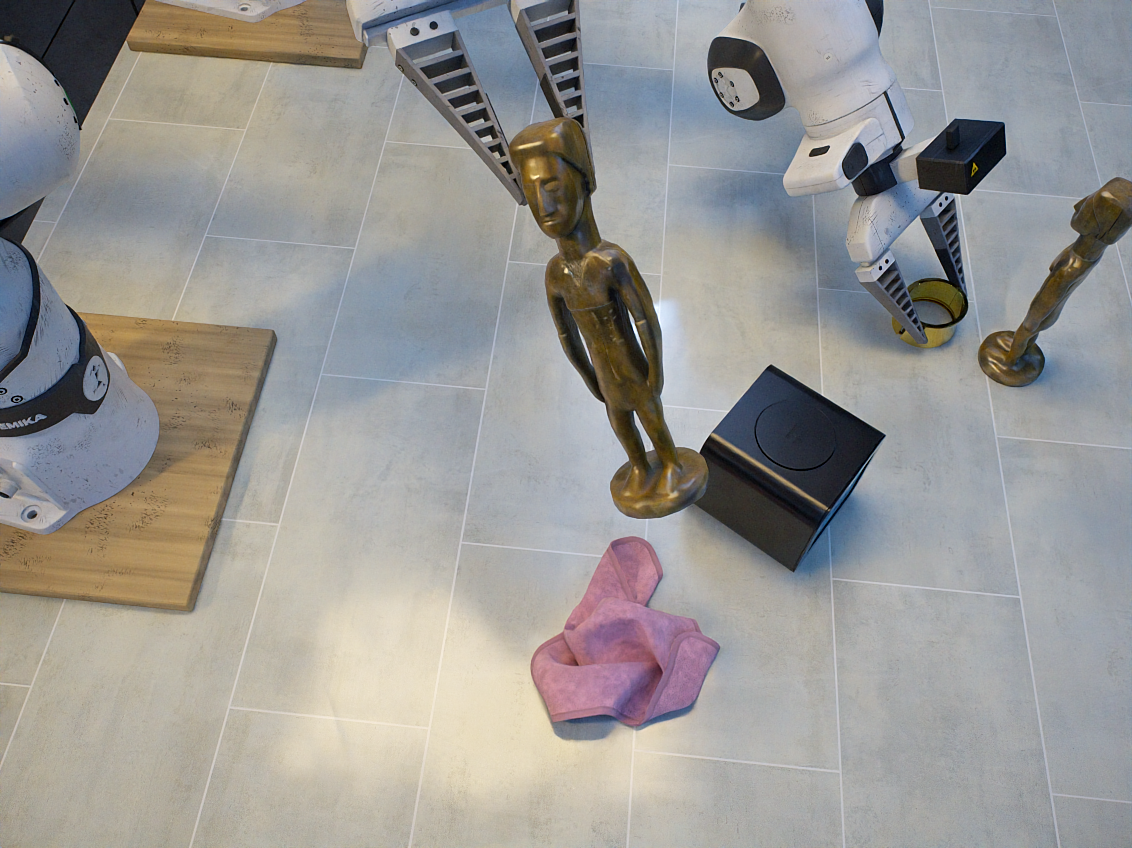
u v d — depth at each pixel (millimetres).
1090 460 921
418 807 752
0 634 818
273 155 1114
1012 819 754
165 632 821
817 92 852
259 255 1037
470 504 887
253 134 1131
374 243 1048
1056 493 903
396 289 1016
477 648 818
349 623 827
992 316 1009
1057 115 1169
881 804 758
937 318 1007
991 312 1012
